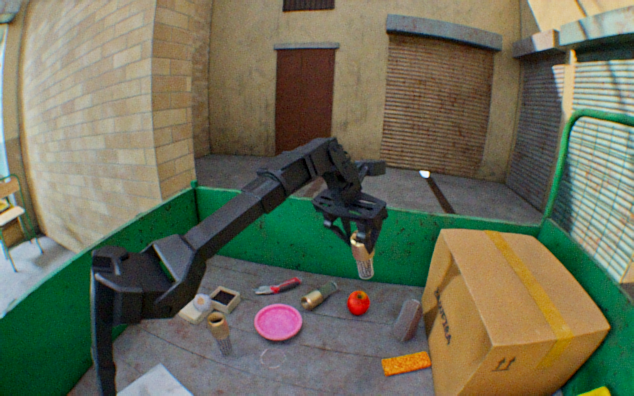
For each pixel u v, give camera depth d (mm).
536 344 293
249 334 617
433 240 761
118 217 1249
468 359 364
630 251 1268
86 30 834
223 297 716
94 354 189
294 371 525
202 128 4956
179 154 1207
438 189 3749
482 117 4093
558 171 589
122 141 1044
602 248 1706
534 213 3046
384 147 4689
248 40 4346
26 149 1356
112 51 868
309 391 477
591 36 1386
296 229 836
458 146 4388
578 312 326
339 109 4590
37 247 1518
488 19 3353
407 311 586
